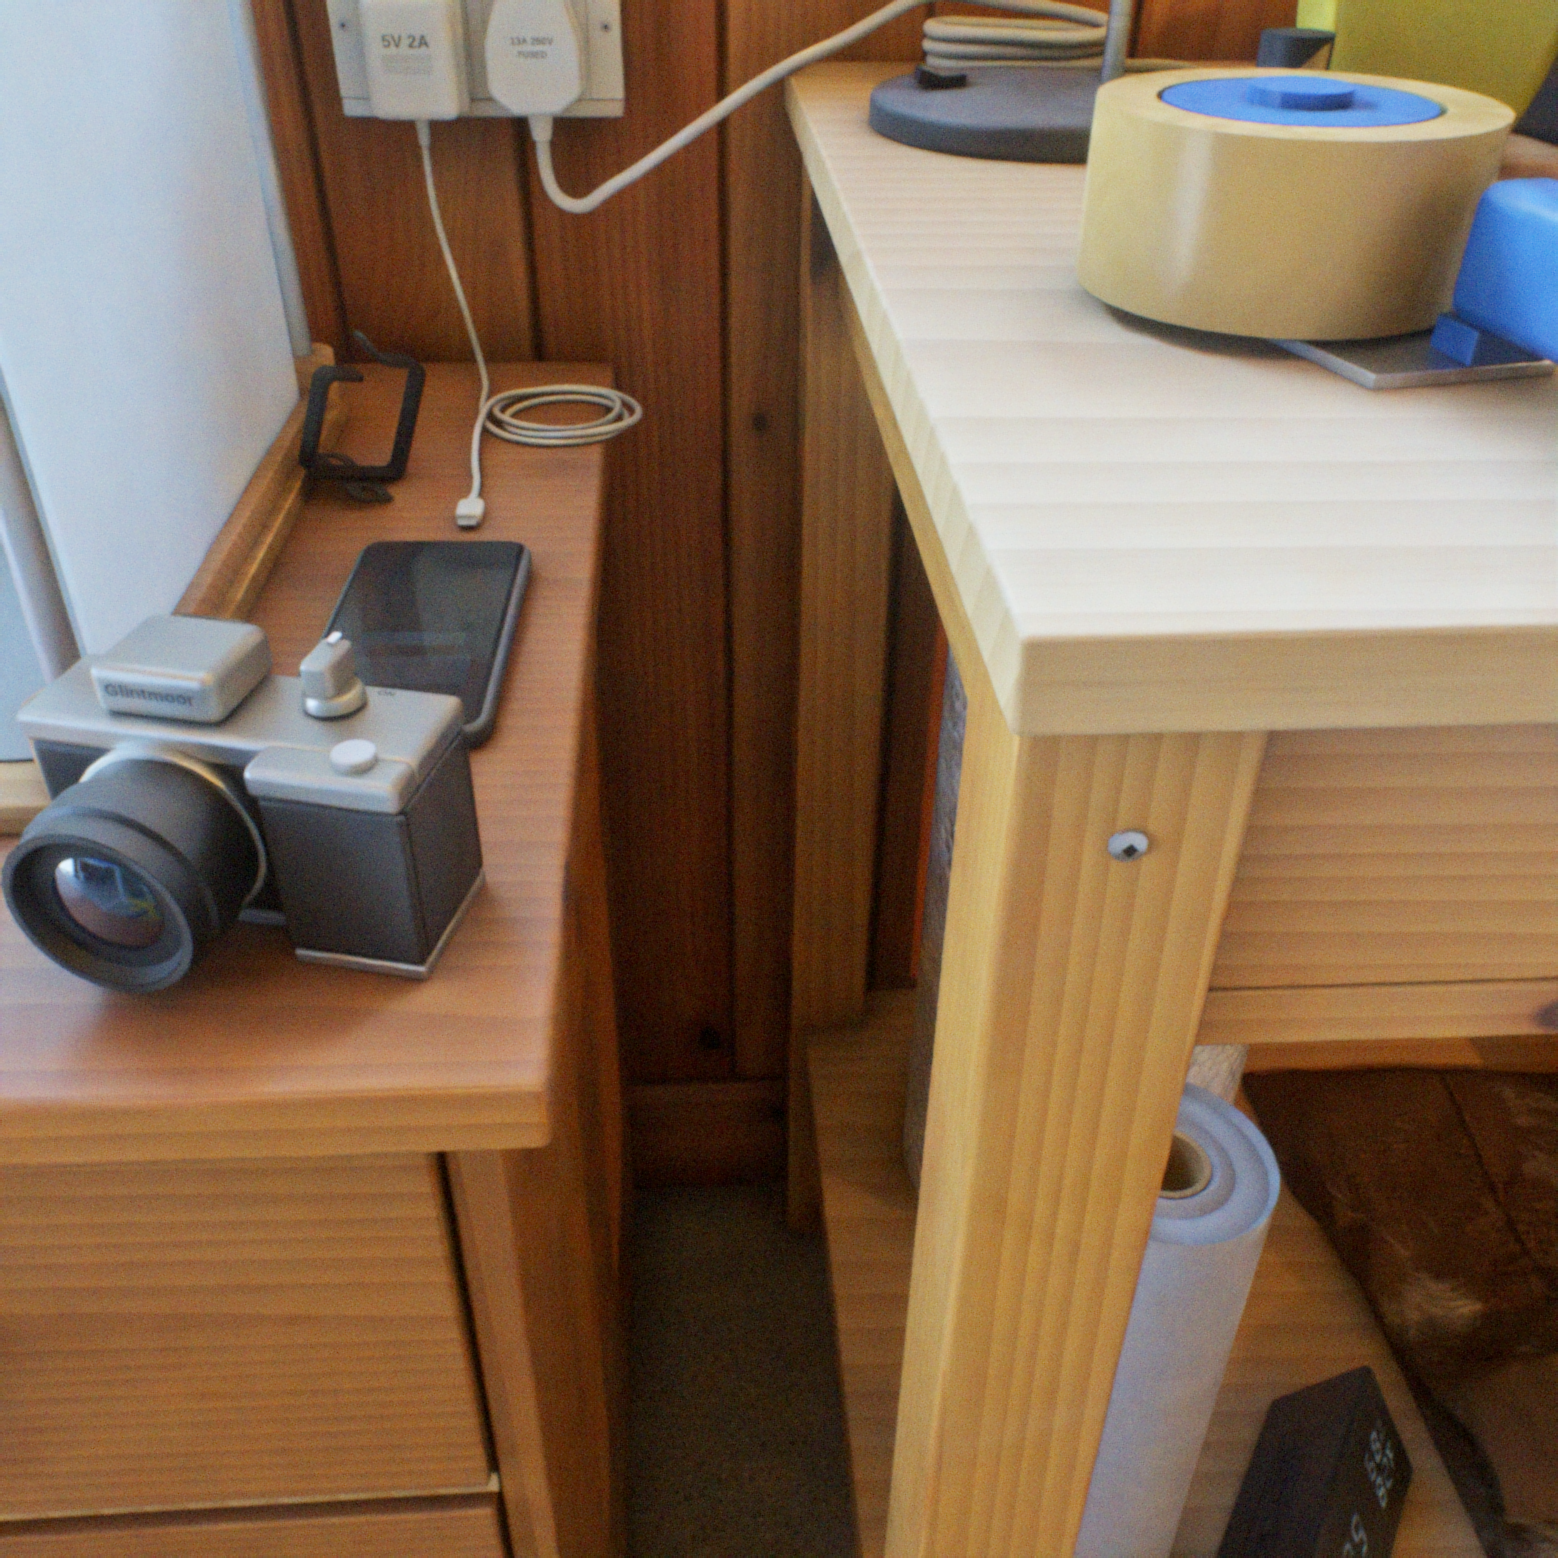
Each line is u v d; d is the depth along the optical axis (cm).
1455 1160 99.9
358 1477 52.4
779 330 87.6
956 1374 43.5
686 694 101.7
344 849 39.4
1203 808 32.0
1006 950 34.0
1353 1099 104.0
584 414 79.4
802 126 68.3
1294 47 48.4
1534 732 32.6
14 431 69.2
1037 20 74.2
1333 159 35.5
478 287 85.2
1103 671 26.3
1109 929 33.9
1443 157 35.9
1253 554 28.7
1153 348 39.2
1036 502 30.7
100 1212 43.7
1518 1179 98.7
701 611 98.0
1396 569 28.2
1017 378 37.1
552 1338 57.0
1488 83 52.0
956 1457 46.0
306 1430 50.5
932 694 102.9
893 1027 110.9
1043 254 47.0
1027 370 37.6
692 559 95.8
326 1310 46.9
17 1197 43.1
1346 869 34.6
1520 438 33.9
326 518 67.8
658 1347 115.5
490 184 82.0
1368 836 34.0
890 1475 81.6
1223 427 34.4
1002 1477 46.8
